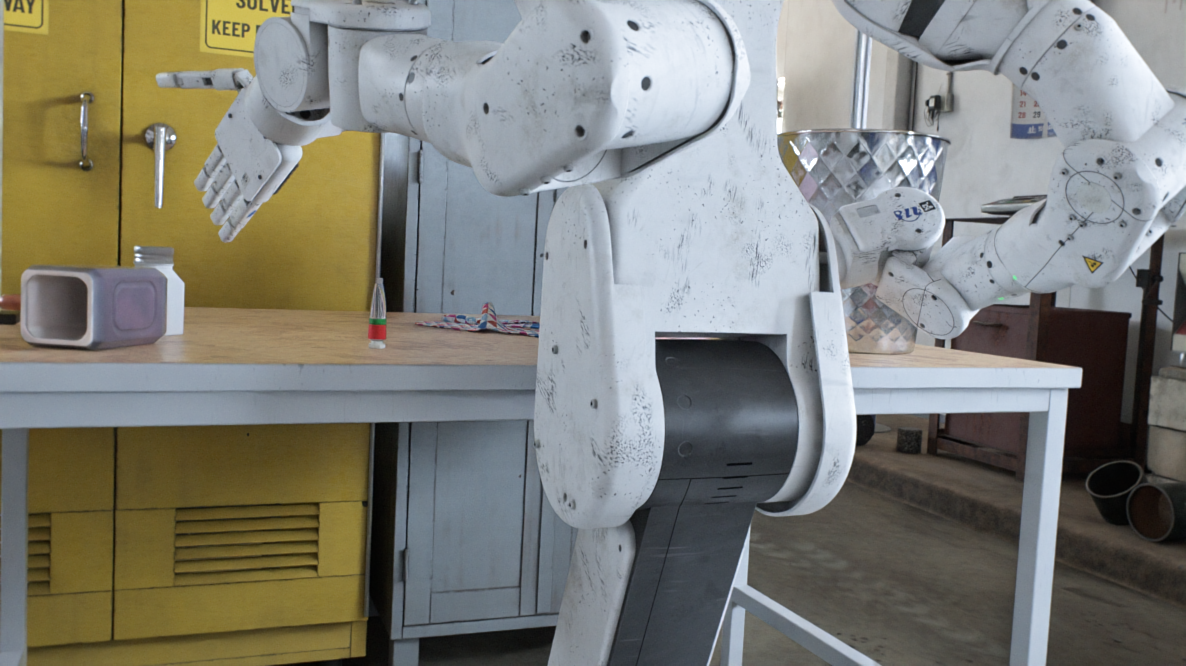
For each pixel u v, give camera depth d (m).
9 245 1.653
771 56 0.807
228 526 1.813
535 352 1.116
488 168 0.632
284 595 1.855
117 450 1.736
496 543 1.988
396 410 0.949
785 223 0.806
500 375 0.975
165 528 1.773
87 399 0.848
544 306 0.825
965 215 4.928
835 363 0.795
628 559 0.803
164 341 1.037
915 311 1.137
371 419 0.941
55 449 1.702
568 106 0.566
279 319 1.415
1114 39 0.839
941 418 5.054
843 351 0.800
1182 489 2.885
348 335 1.214
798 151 1.321
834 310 0.806
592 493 0.730
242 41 1.752
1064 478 3.770
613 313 0.728
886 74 5.364
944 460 4.016
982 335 3.911
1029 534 1.288
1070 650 2.298
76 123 1.673
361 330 1.296
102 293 0.915
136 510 1.754
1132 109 0.839
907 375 1.162
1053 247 0.930
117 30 1.683
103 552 1.741
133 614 1.766
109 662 1.783
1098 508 3.097
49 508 1.706
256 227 1.786
